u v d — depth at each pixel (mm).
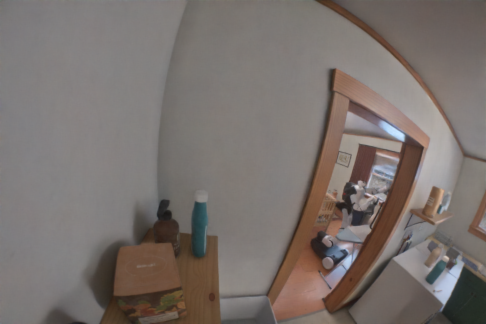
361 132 3433
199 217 358
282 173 589
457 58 247
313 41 449
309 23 422
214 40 403
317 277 1844
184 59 407
